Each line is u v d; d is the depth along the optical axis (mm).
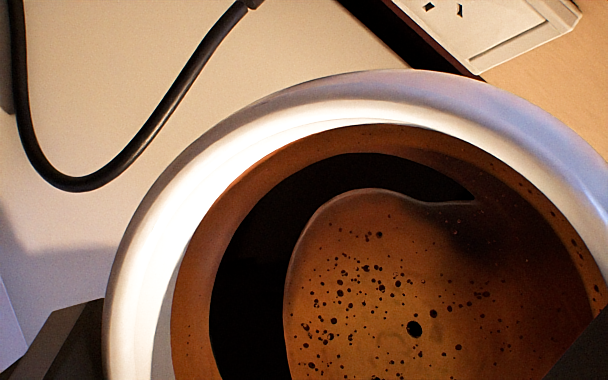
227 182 173
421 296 173
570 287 167
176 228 172
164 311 178
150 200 167
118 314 170
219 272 181
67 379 164
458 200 170
